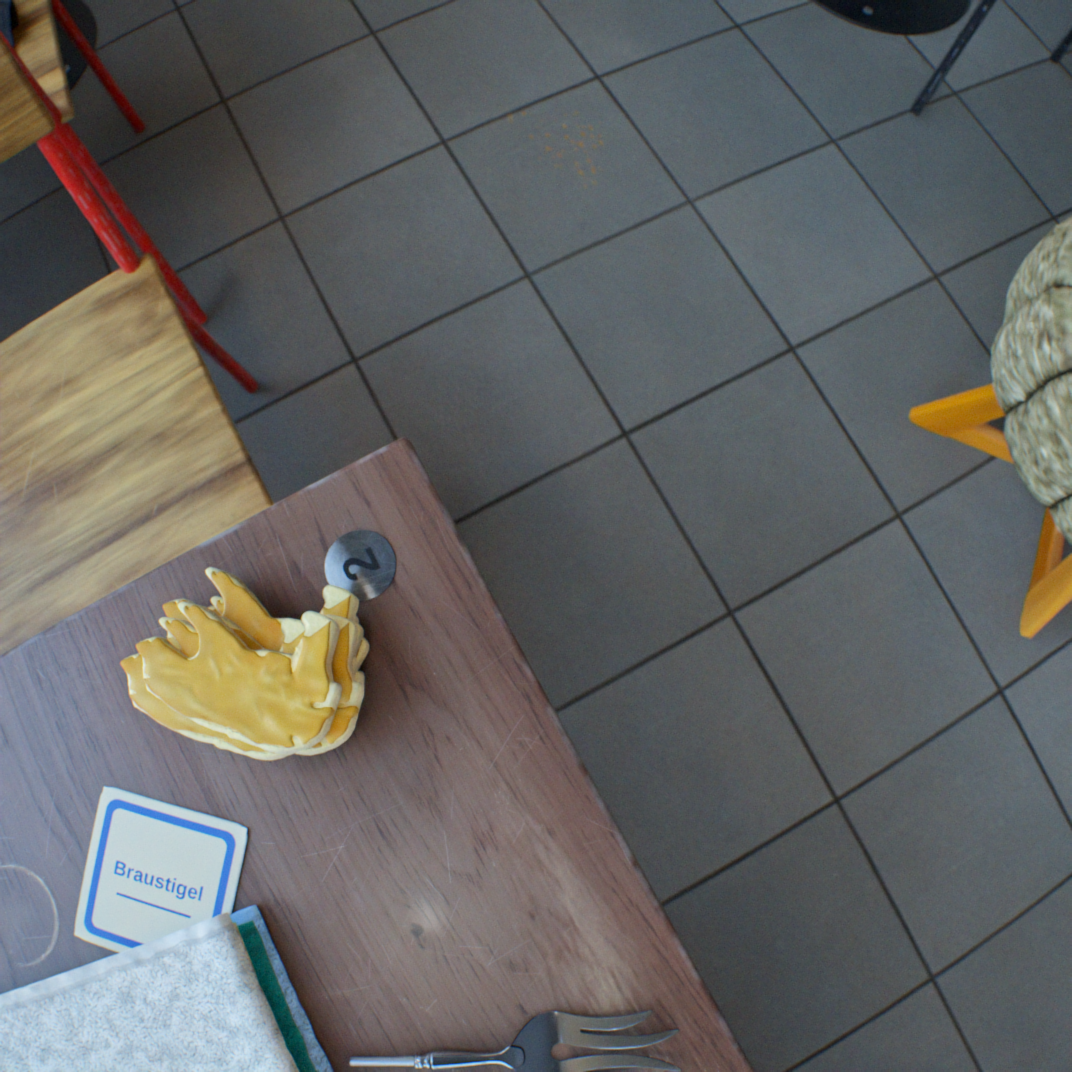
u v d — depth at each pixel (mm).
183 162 1472
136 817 493
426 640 518
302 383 1367
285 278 1411
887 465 1328
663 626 1274
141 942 475
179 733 506
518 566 1297
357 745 504
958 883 1181
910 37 1533
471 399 1357
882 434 1340
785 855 1197
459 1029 466
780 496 1318
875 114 1485
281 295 1404
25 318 1405
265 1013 438
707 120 1478
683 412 1350
